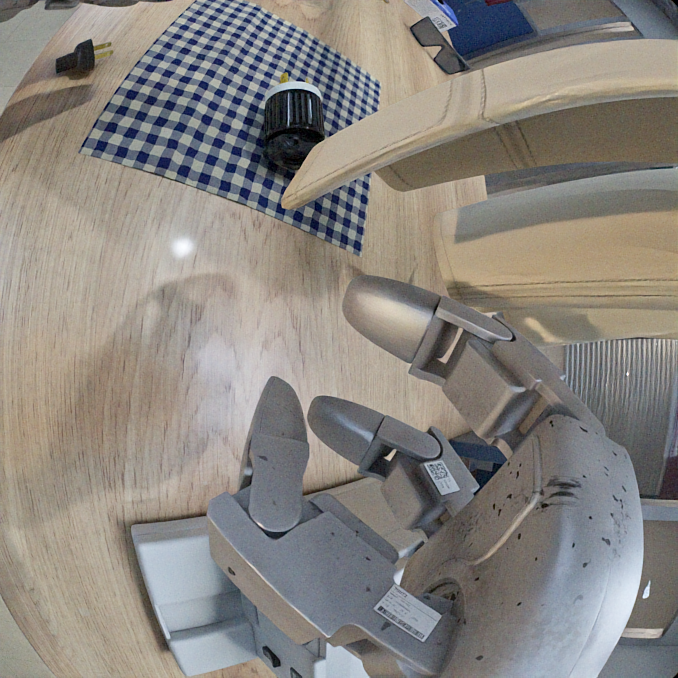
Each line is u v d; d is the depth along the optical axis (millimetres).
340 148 90
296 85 218
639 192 105
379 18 381
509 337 98
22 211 133
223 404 236
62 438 156
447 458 127
